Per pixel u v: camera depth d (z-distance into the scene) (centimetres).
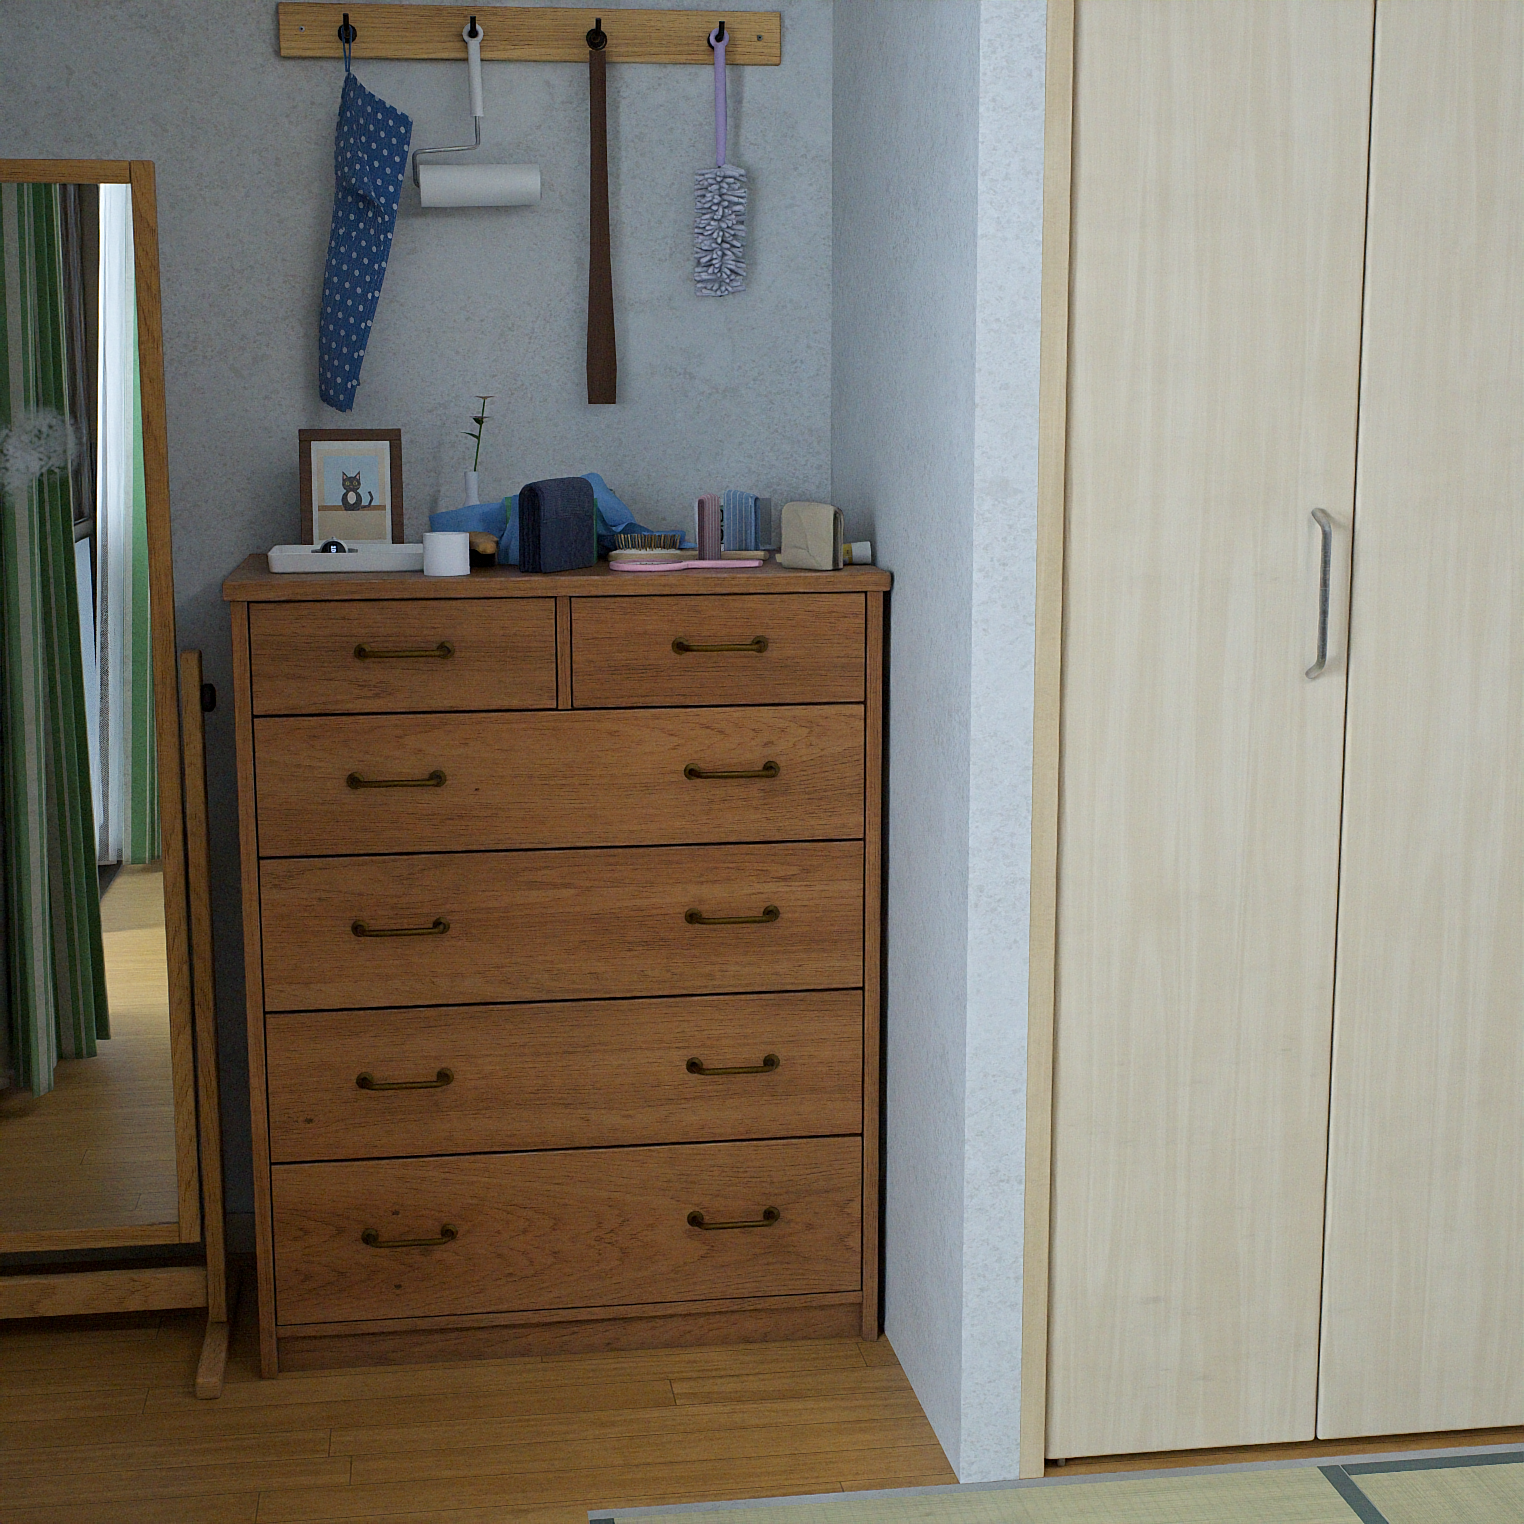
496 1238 291.0
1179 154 241.2
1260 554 249.8
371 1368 292.7
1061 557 245.4
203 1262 328.1
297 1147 285.3
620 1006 288.3
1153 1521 252.9
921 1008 275.5
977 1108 254.5
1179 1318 263.6
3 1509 256.3
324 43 304.8
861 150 297.9
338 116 303.8
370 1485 261.6
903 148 272.7
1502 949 261.8
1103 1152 258.8
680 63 312.5
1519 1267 268.9
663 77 313.6
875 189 289.7
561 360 317.9
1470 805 258.3
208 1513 255.3
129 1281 297.8
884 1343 299.9
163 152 305.8
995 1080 254.2
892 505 284.5
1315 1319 266.2
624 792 283.8
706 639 282.1
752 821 286.8
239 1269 318.2
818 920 290.2
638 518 323.1
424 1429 275.6
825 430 324.9
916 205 266.6
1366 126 243.7
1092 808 251.9
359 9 304.7
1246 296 244.8
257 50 305.4
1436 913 259.9
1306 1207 263.6
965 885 251.4
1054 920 252.1
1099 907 253.9
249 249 309.5
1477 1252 267.8
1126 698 250.3
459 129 310.8
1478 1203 266.8
